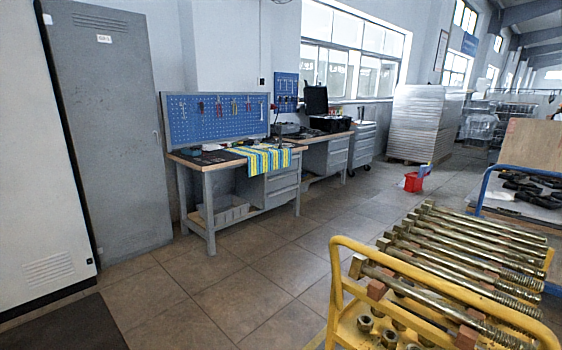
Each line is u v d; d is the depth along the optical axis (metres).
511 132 2.781
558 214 1.709
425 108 4.709
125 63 1.813
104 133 1.825
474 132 6.897
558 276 1.722
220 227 2.420
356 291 0.904
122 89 1.837
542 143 2.633
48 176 1.535
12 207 1.458
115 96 1.818
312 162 3.769
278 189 2.661
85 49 1.648
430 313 1.149
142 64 1.887
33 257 1.576
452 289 0.584
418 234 1.159
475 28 9.553
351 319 1.111
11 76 1.339
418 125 4.850
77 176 1.875
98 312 1.670
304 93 3.641
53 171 1.546
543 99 9.819
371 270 0.901
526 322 0.503
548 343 0.488
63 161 1.567
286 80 3.380
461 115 7.176
